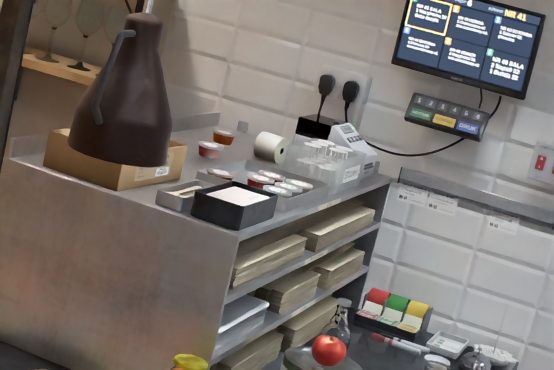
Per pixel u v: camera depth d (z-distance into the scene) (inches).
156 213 90.61
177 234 90.16
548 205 121.91
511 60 119.74
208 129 129.63
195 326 90.43
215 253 89.19
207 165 110.65
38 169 93.98
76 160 93.79
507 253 123.97
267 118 132.00
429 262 127.10
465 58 121.42
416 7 122.68
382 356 116.36
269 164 118.18
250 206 90.20
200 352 90.51
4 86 65.30
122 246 91.96
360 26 127.12
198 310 90.20
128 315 92.41
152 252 91.08
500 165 123.29
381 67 126.77
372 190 127.89
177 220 90.04
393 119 126.90
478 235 124.89
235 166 109.47
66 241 93.72
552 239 122.11
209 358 90.29
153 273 91.24
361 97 125.86
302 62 129.87
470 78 121.47
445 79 124.43
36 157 97.60
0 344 96.39
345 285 130.09
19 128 143.61
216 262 89.24
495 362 121.32
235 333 95.89
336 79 126.64
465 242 125.47
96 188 92.28
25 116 143.13
